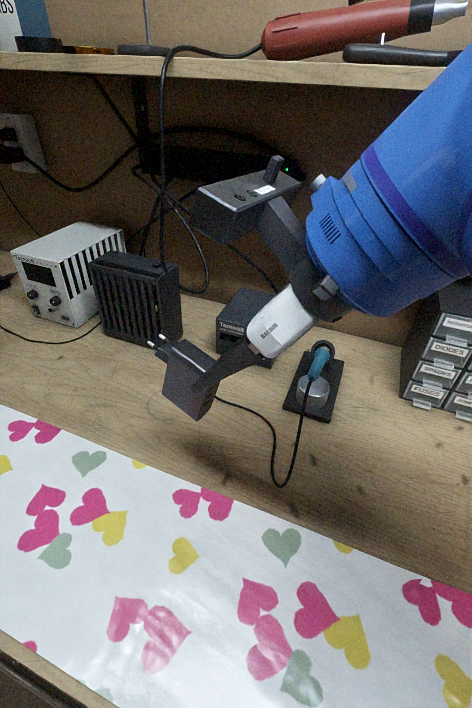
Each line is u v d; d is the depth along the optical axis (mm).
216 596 376
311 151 604
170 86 628
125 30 604
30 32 571
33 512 439
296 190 298
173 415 571
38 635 344
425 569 405
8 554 400
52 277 680
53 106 734
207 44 571
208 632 351
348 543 425
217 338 671
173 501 457
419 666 336
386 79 357
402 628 360
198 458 510
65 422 552
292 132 598
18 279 908
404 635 355
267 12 521
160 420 562
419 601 379
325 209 221
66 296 698
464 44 464
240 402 599
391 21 394
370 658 340
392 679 328
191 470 494
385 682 327
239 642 346
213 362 379
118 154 741
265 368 670
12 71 723
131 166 746
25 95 743
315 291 228
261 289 799
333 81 374
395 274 201
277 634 352
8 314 781
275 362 685
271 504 460
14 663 396
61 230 776
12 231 998
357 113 550
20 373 635
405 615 368
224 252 780
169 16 569
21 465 490
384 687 324
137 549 410
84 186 768
